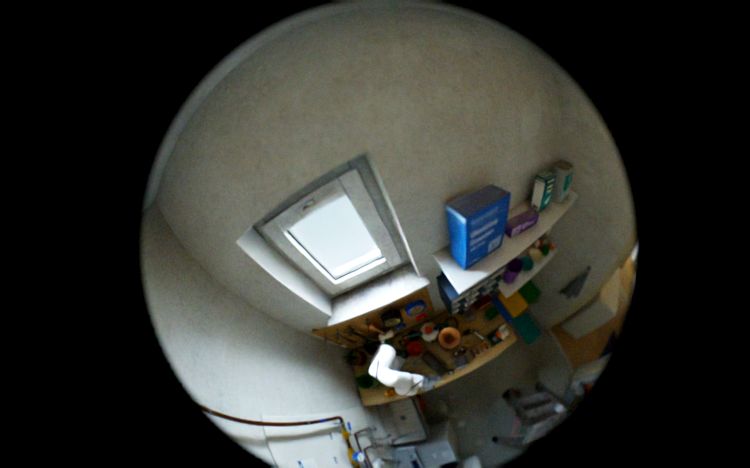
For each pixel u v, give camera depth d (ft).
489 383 3.355
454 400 3.417
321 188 1.460
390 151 1.139
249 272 1.400
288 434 0.670
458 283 1.614
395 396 2.441
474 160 1.361
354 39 0.430
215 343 0.810
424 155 1.227
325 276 2.223
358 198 1.654
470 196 1.351
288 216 1.515
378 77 0.720
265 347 1.548
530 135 1.241
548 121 1.077
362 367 3.178
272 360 1.513
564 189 1.407
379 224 1.941
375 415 2.478
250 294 1.598
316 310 2.172
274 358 1.571
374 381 2.607
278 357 1.653
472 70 0.704
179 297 0.551
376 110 0.899
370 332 3.057
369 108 0.877
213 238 0.991
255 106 0.560
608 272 0.883
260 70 0.357
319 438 0.953
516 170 1.571
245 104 0.502
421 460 1.166
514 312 3.662
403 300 2.501
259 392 0.931
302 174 1.046
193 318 0.659
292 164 0.970
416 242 1.853
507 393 2.669
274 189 1.029
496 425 1.911
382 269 2.470
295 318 2.184
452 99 0.919
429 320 3.554
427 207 1.586
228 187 0.831
